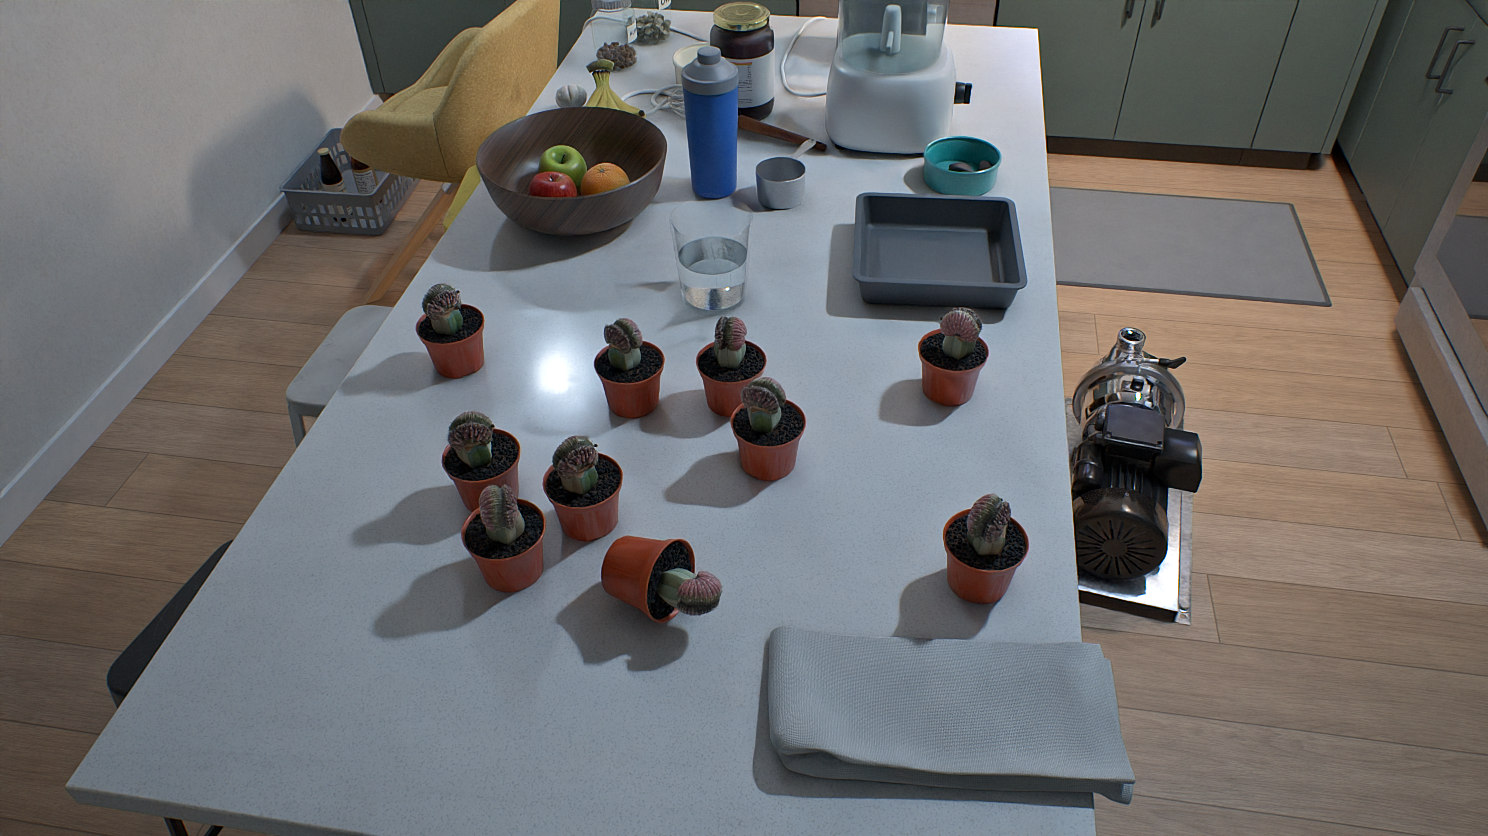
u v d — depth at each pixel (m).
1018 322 1.445
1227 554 2.326
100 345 2.650
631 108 1.819
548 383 1.366
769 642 1.067
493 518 1.052
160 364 2.851
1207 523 2.393
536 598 1.112
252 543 1.174
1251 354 2.828
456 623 1.090
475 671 1.047
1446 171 2.724
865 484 1.226
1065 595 1.105
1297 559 2.313
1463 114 2.667
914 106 1.712
